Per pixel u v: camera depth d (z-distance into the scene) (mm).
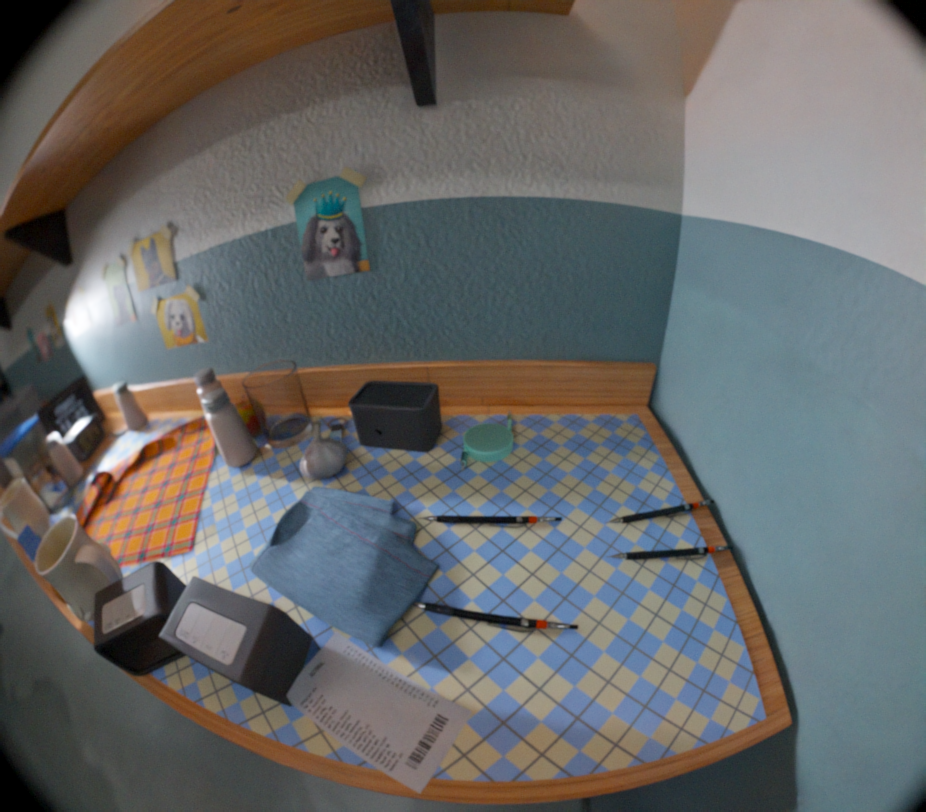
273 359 498
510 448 416
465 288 435
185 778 353
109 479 351
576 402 510
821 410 176
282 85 250
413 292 439
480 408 513
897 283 85
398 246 402
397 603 248
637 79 248
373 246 401
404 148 326
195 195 327
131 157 249
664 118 276
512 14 206
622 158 320
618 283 419
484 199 366
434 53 239
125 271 377
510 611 252
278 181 338
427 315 458
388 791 126
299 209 364
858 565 119
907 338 86
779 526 218
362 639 219
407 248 404
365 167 338
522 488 371
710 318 334
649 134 294
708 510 323
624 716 166
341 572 263
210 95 230
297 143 309
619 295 428
